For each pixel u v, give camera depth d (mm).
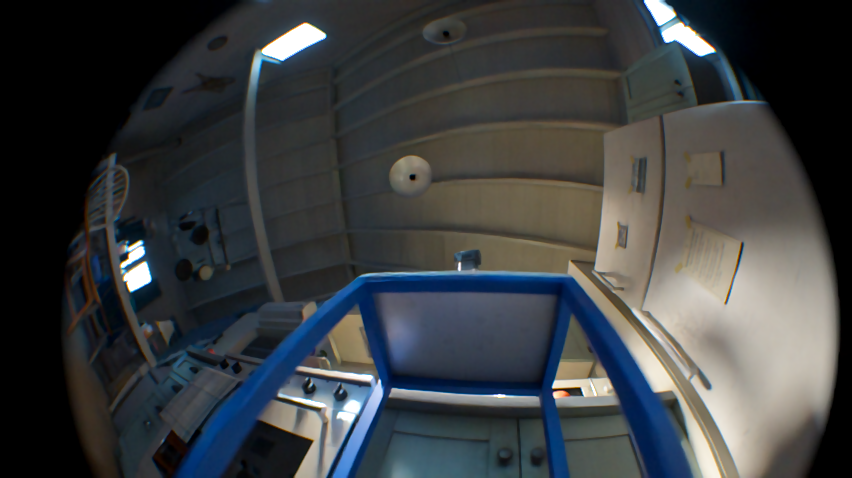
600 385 817
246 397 185
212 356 747
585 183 1828
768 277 142
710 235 305
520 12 832
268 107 2301
